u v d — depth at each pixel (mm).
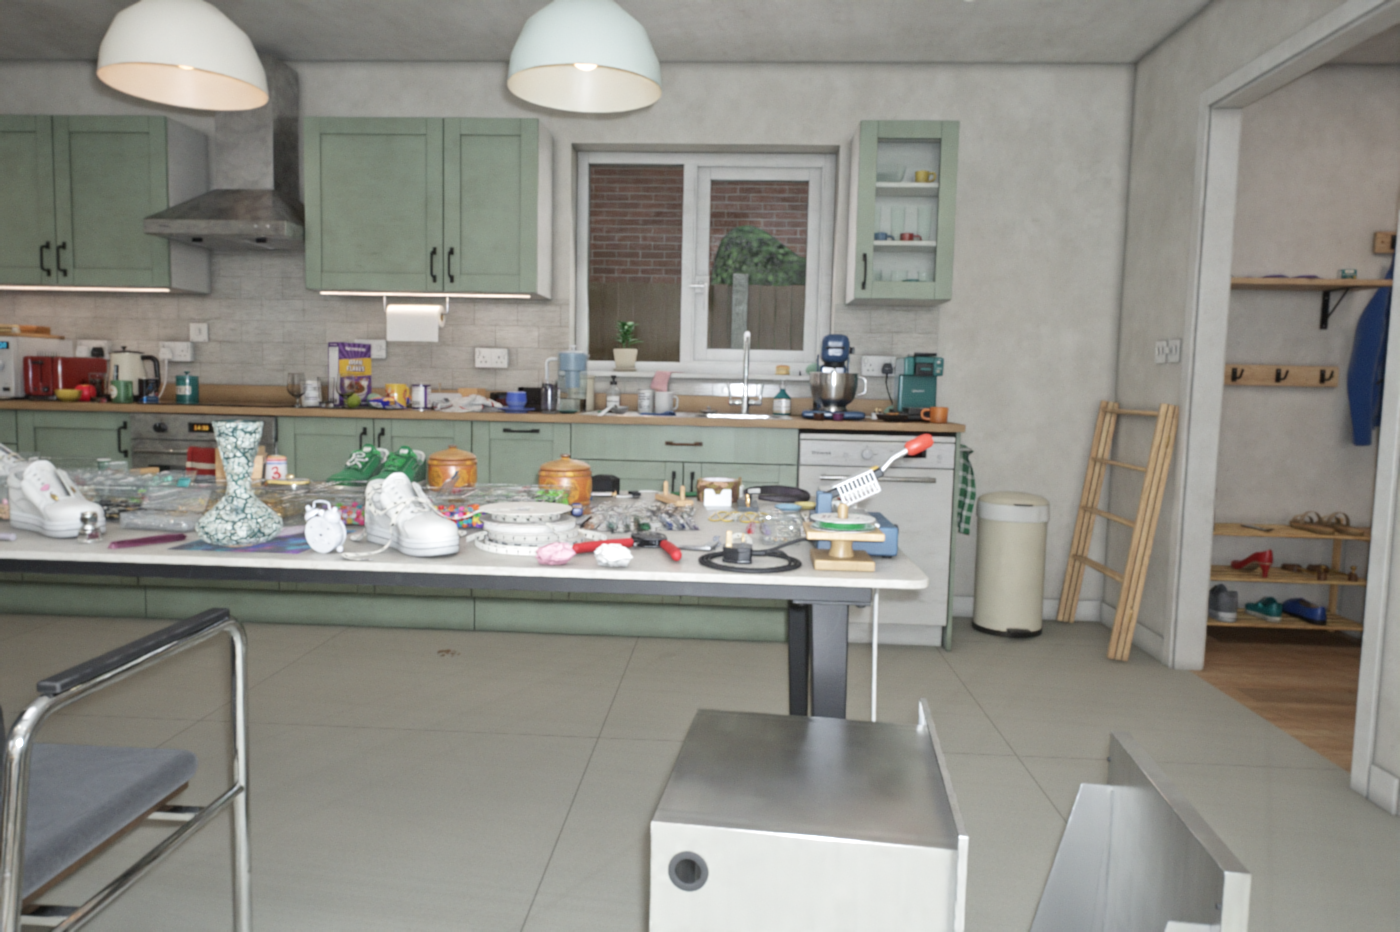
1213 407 3403
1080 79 4010
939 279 3797
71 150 3966
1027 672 3413
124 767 1340
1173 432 3493
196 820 1319
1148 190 3826
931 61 4016
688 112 4116
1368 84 3945
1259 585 4146
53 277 4009
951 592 3641
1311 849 2128
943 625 3641
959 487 3727
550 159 4101
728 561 1439
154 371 4045
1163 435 3496
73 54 4169
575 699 3018
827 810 1045
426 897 1852
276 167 4023
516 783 2382
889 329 4138
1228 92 3184
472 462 2266
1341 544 4060
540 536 1508
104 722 2732
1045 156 4045
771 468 3641
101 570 1486
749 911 1000
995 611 3903
